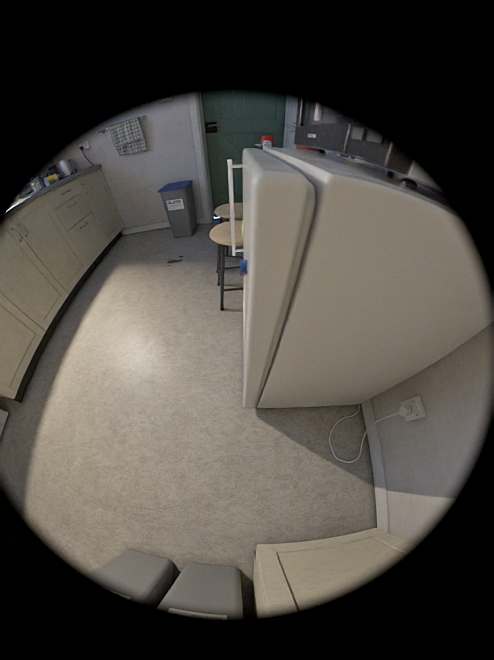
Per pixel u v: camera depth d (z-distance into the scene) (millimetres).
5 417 798
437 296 195
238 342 1040
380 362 393
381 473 596
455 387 343
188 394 898
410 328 269
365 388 571
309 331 298
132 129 940
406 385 545
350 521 560
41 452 729
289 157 190
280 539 557
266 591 255
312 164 138
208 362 984
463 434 295
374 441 682
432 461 380
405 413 487
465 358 315
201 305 1203
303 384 528
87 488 659
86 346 1085
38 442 757
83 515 589
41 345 1074
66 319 1243
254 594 395
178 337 1078
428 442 413
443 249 134
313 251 173
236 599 315
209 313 1162
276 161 163
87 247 1372
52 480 659
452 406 347
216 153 1348
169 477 703
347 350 348
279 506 628
